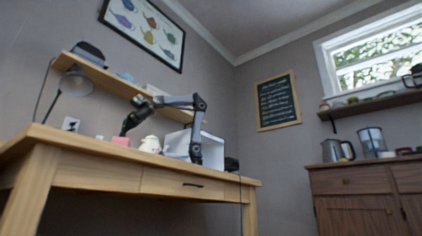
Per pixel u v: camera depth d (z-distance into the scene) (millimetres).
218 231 1778
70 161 575
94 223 1075
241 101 2550
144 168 745
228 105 2443
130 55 1521
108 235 1112
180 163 833
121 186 667
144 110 1126
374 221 1124
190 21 2229
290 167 1911
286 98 2164
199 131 1167
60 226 965
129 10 1606
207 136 1459
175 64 1868
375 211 1135
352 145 1533
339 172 1295
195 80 2062
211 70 2344
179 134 1452
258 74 2527
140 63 1575
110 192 802
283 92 2211
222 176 1025
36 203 491
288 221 1768
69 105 1123
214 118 2153
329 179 1315
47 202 951
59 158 549
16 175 634
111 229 1130
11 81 959
